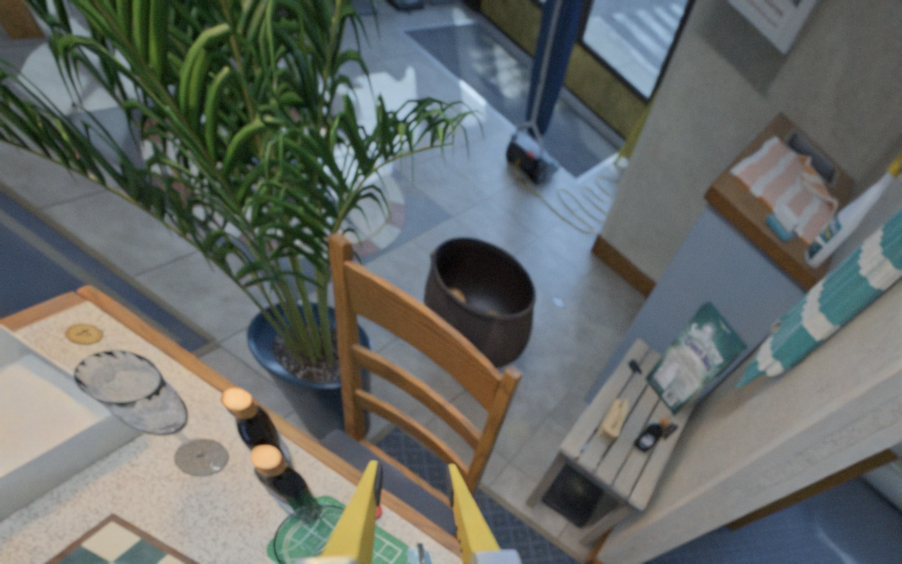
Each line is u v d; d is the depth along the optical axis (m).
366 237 1.706
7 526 0.404
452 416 0.709
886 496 2.522
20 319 0.473
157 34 0.400
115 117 1.462
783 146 1.344
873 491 2.507
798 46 1.400
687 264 1.188
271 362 1.003
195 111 0.477
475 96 2.427
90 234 1.277
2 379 0.443
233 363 1.299
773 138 1.335
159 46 0.409
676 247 2.067
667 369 1.243
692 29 1.491
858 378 0.615
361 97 2.026
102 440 0.442
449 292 1.264
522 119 2.534
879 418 0.591
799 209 1.182
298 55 0.506
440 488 1.413
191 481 0.479
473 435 0.705
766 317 1.187
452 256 1.438
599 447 1.142
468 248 1.429
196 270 1.366
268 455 0.386
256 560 0.475
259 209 0.641
